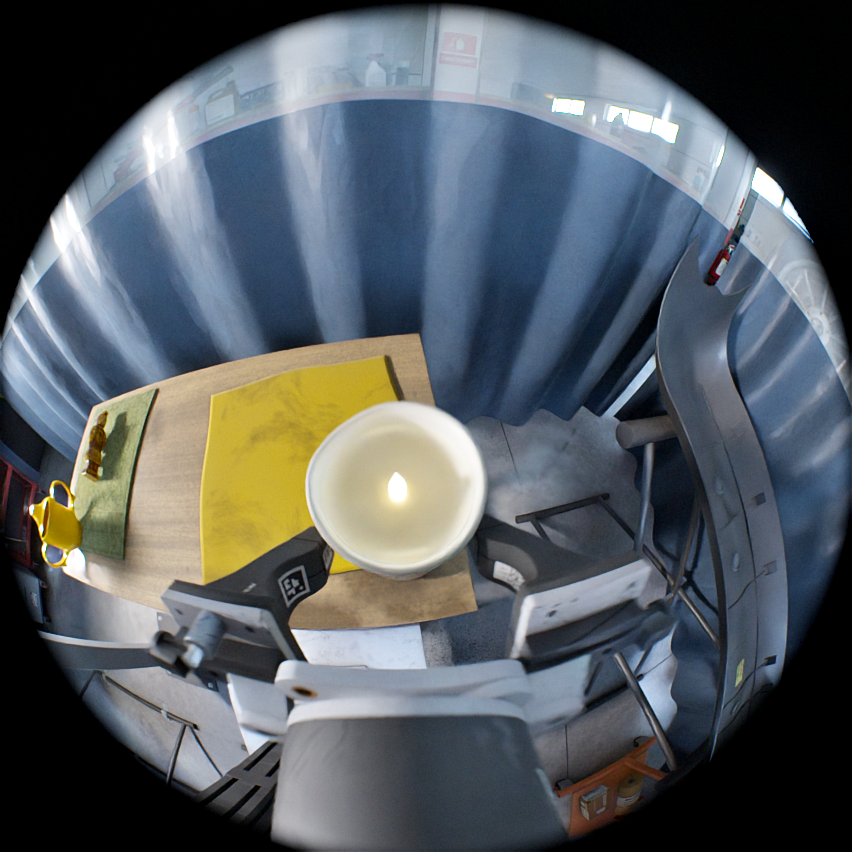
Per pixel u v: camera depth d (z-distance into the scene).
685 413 0.472
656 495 0.919
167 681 0.555
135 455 0.286
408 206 0.407
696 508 0.550
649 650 0.626
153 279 0.348
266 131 0.212
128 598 0.191
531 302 0.648
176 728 0.410
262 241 0.389
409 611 0.242
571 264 0.518
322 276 0.488
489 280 0.537
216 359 0.615
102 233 0.173
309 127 0.221
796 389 0.260
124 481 0.264
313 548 0.111
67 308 0.237
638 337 0.783
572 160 0.314
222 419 0.326
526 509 1.093
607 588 0.064
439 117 0.250
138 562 0.220
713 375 0.476
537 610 0.062
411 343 0.401
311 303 0.556
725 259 1.253
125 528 0.236
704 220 0.340
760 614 0.222
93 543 0.206
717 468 0.420
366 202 0.365
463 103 0.219
